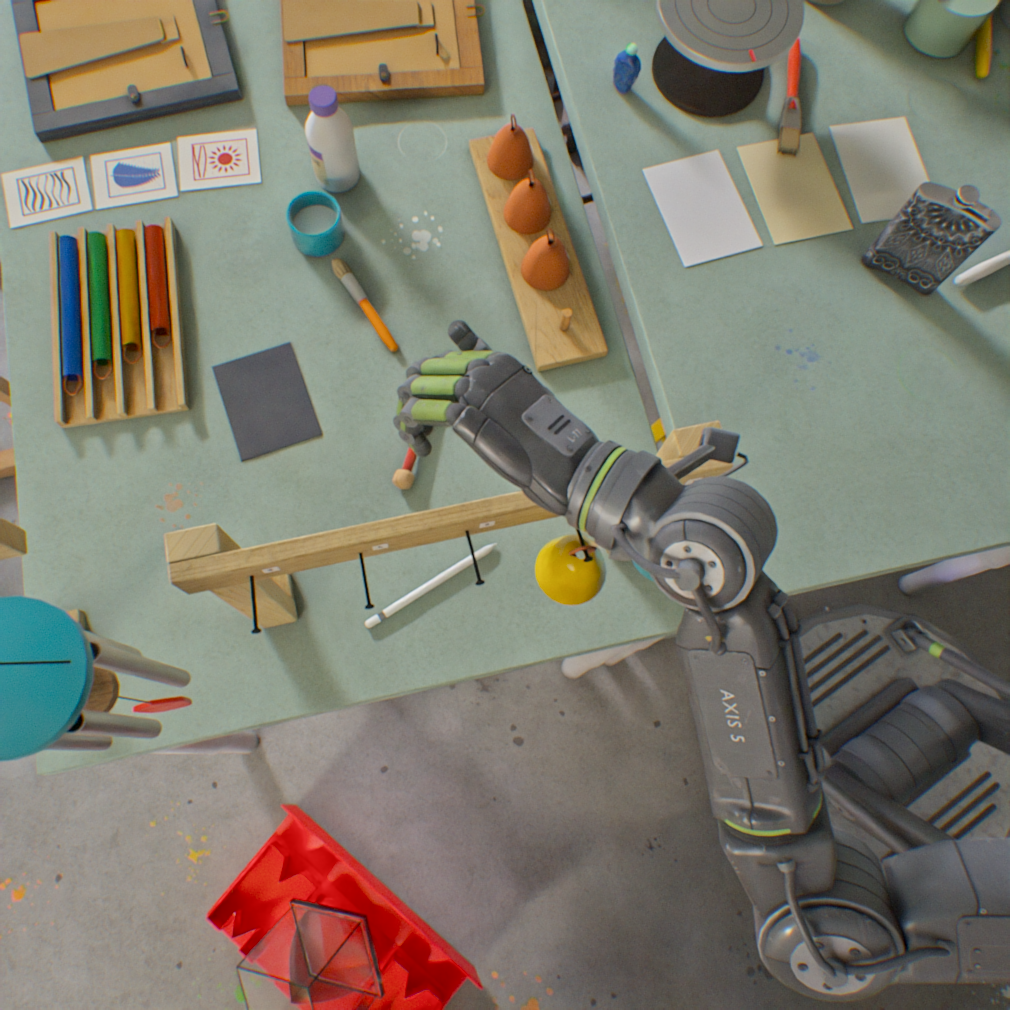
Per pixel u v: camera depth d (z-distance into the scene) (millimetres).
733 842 554
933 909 541
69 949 1575
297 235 1040
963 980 553
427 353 1043
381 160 1123
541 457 515
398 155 1126
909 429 982
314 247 1054
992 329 1024
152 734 673
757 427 978
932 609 1810
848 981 553
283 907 1600
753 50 1006
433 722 1713
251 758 1683
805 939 537
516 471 515
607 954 1599
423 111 1148
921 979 559
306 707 916
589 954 1598
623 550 494
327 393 1024
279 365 1030
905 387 998
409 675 929
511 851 1646
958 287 1040
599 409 1028
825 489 958
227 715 911
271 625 933
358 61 1148
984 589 1826
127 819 1644
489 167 1104
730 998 1583
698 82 1097
